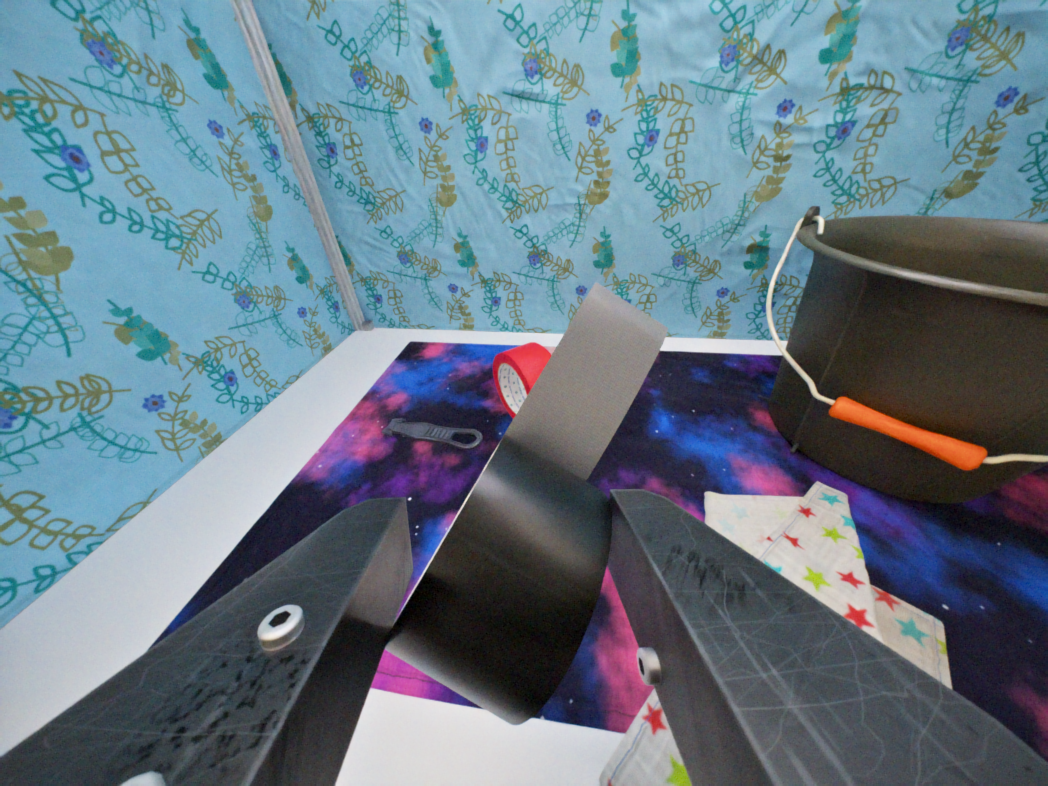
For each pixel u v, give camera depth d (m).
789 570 0.297
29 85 0.288
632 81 0.454
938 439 0.290
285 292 0.555
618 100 0.468
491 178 0.545
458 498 0.377
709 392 0.520
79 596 0.307
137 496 0.375
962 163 0.462
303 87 0.505
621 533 0.087
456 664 0.072
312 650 0.052
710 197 0.522
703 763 0.051
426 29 0.450
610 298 0.138
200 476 0.417
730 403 0.497
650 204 0.538
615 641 0.266
